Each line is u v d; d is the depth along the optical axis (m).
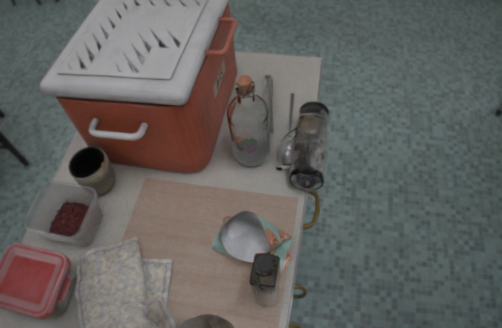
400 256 1.570
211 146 0.777
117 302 0.619
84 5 2.816
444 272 1.515
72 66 0.633
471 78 2.120
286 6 2.595
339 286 1.520
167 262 0.671
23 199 1.846
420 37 2.344
